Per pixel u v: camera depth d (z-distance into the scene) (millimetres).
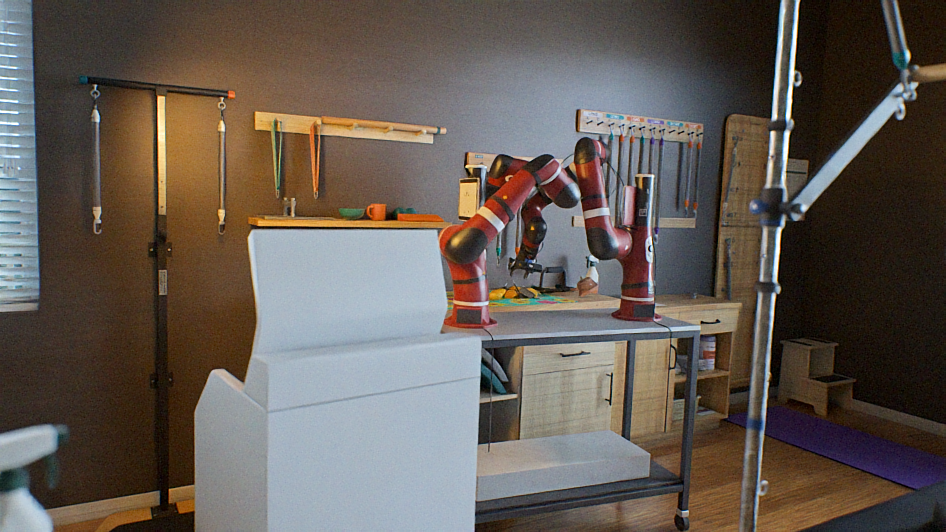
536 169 2316
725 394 4023
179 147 2712
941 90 4058
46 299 2537
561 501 2547
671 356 3710
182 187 2733
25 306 2556
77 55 2507
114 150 2599
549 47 3550
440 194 3319
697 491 3156
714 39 4149
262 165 2881
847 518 1527
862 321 4500
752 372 1367
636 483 2700
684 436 2730
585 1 3635
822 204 4734
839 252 4631
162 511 2719
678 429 3900
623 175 3895
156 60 2639
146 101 2636
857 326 4530
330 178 3034
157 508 2743
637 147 3927
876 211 4407
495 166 2726
